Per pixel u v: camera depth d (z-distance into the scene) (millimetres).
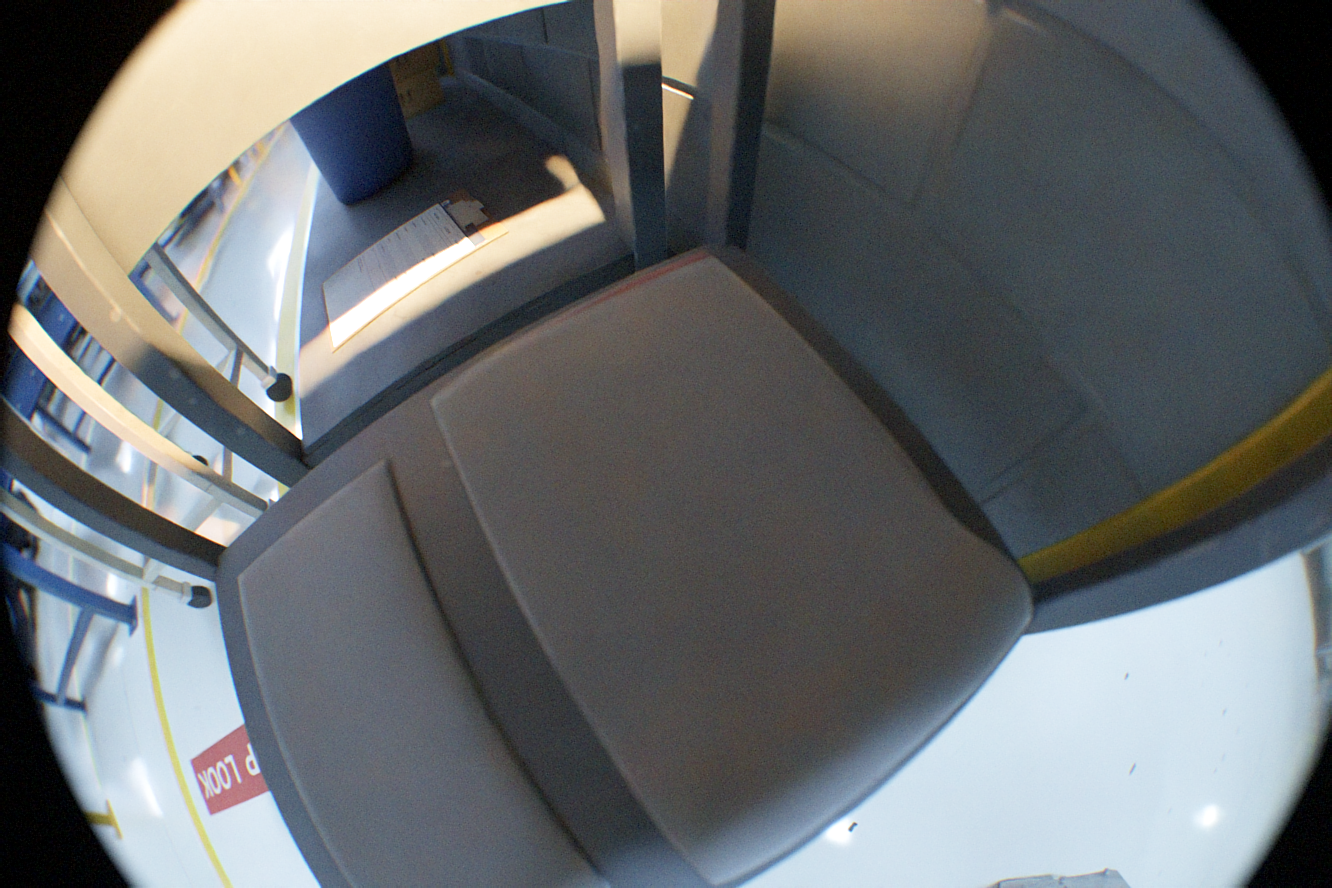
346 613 263
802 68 254
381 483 310
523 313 506
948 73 166
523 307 497
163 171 92
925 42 159
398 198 638
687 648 262
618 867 208
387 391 452
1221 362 103
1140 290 142
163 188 103
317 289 538
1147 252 125
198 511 369
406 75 747
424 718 238
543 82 654
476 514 306
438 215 588
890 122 232
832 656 252
